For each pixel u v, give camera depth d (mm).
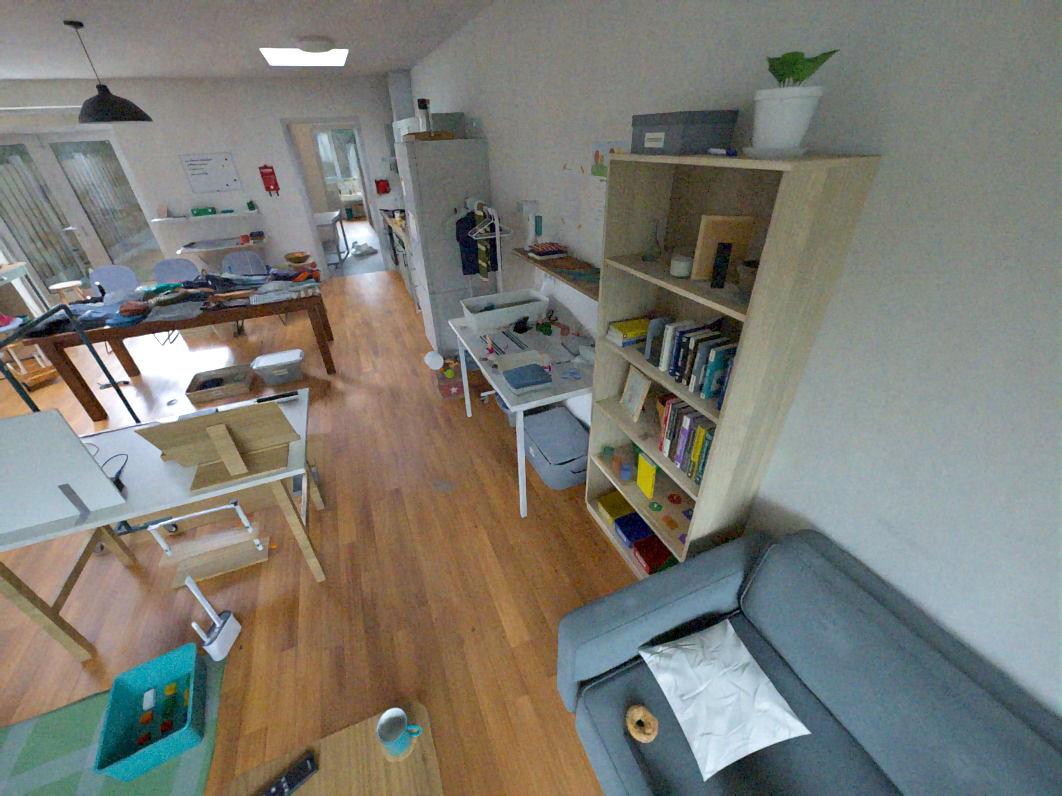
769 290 1069
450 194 3413
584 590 2014
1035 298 818
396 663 1761
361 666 1755
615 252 1672
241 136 5469
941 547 1068
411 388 3693
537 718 1578
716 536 1632
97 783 1448
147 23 2776
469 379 3793
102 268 4468
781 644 1250
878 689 1016
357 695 1663
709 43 1345
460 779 1434
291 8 2622
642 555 2070
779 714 1145
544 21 2191
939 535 1066
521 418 2034
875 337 1099
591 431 2125
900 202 983
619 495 2363
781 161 925
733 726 1119
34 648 1858
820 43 1058
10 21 2571
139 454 1798
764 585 1305
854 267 1107
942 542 1063
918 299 995
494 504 2503
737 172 1349
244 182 5710
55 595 1736
